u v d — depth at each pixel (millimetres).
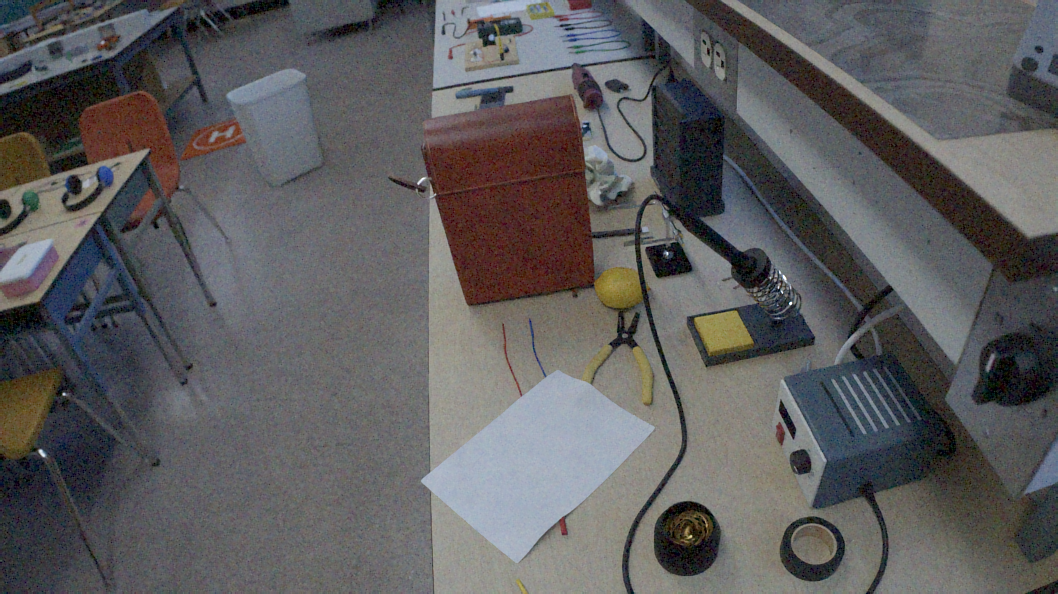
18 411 1504
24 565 1619
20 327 1568
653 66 1523
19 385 1579
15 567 1613
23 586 1562
